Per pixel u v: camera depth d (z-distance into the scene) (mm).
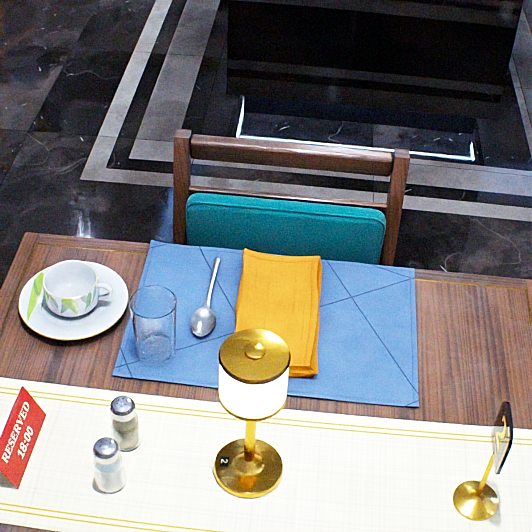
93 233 2657
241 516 1133
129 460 1188
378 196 2856
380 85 2998
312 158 1534
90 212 2729
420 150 3060
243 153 1540
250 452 1147
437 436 1242
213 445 1215
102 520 1115
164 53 3471
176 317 1388
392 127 3156
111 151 2969
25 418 1187
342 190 2869
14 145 2974
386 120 3151
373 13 2817
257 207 1544
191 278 1454
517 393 1307
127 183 2844
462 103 3015
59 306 1337
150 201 2782
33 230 2655
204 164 2937
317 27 2870
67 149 2968
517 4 2740
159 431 1227
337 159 1530
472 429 1253
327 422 1252
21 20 3647
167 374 1301
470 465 1207
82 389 1273
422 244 2693
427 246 2687
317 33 2885
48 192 2793
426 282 1478
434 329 1398
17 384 1272
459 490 1168
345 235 1568
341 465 1200
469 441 1237
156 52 3474
